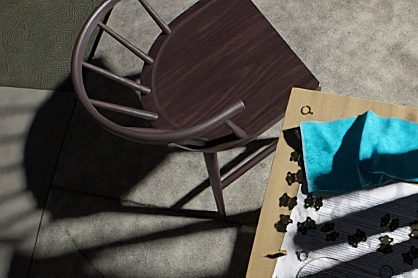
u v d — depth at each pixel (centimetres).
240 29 167.5
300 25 217.5
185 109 164.8
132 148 210.8
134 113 154.0
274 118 162.0
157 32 218.5
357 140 127.3
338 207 126.1
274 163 127.9
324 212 126.0
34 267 204.3
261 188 207.6
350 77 213.7
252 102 163.8
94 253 204.8
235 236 205.1
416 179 125.9
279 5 219.1
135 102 213.8
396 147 127.1
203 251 204.4
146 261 204.1
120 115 213.1
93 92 215.0
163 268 203.7
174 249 204.7
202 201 207.2
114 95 214.5
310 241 125.1
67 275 203.7
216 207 206.8
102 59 217.3
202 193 207.6
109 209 207.3
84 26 137.5
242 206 206.7
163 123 163.9
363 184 124.8
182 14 168.3
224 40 167.3
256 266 124.4
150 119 162.2
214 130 163.1
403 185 126.7
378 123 128.2
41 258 204.8
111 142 211.4
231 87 165.2
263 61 165.6
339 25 217.2
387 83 213.1
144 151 210.5
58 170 210.2
